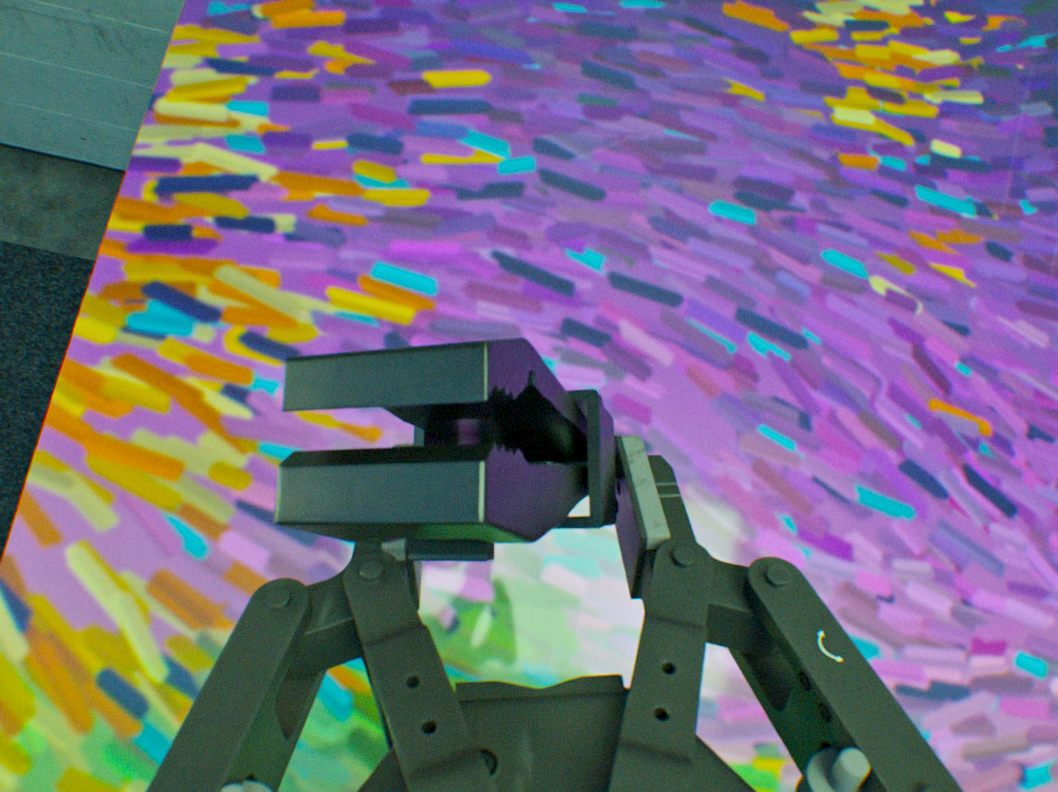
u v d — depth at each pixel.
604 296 0.371
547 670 0.322
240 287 0.339
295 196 0.354
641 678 0.127
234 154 0.354
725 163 0.405
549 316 0.363
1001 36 0.471
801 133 0.420
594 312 0.368
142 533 0.306
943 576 0.367
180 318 0.330
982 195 0.433
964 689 0.354
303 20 0.379
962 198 0.430
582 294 0.369
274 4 0.379
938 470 0.382
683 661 0.130
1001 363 0.406
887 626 0.355
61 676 0.287
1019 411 0.400
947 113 0.445
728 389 0.371
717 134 0.408
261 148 0.357
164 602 0.301
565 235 0.376
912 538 0.369
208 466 0.317
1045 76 0.469
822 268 0.399
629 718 0.121
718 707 0.331
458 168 0.374
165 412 0.319
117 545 0.303
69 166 1.234
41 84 1.017
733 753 0.327
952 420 0.391
